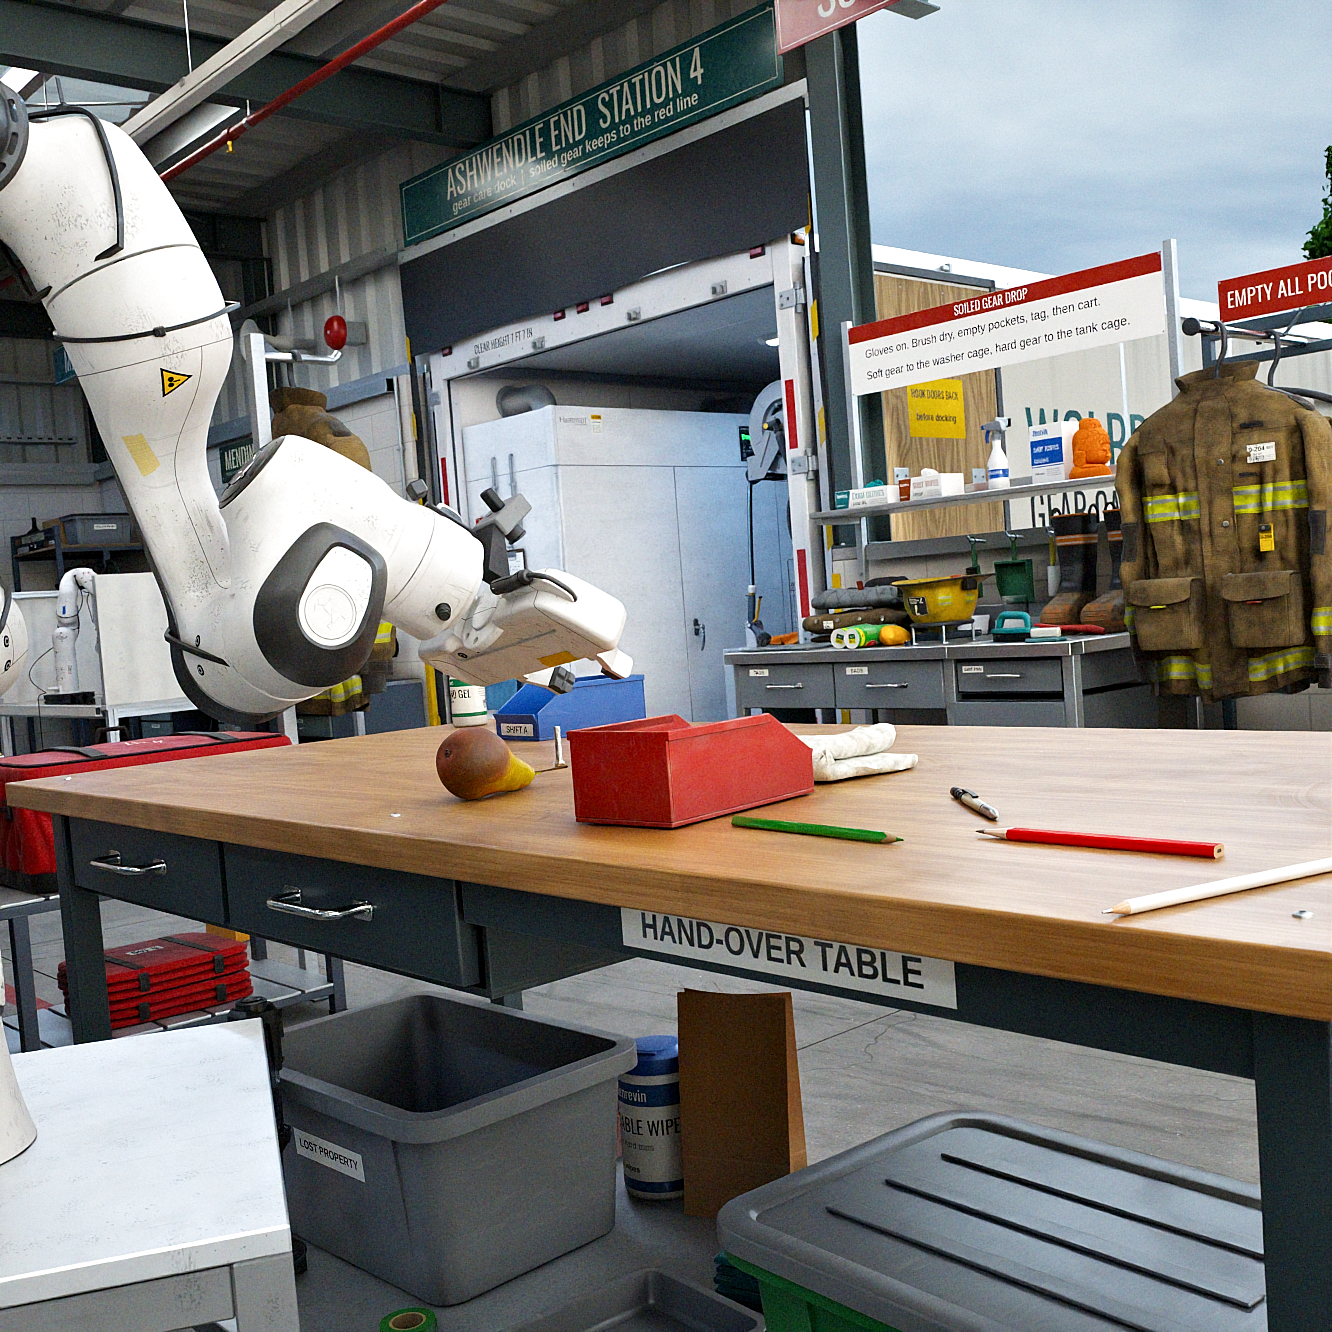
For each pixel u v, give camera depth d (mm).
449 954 1242
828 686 4800
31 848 3383
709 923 994
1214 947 671
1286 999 648
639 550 7645
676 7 6407
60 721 11083
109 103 6963
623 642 7561
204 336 958
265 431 3982
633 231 6515
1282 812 989
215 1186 849
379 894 1321
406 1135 1614
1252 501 3806
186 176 8900
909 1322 1090
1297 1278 697
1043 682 4206
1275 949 650
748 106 5929
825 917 852
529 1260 1739
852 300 5634
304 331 9014
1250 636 3778
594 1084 1799
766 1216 1285
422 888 1265
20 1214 828
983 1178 1331
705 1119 1871
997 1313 1083
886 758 1354
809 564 5963
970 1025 3363
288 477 984
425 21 6939
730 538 8100
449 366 7745
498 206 7220
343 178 8585
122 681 6287
